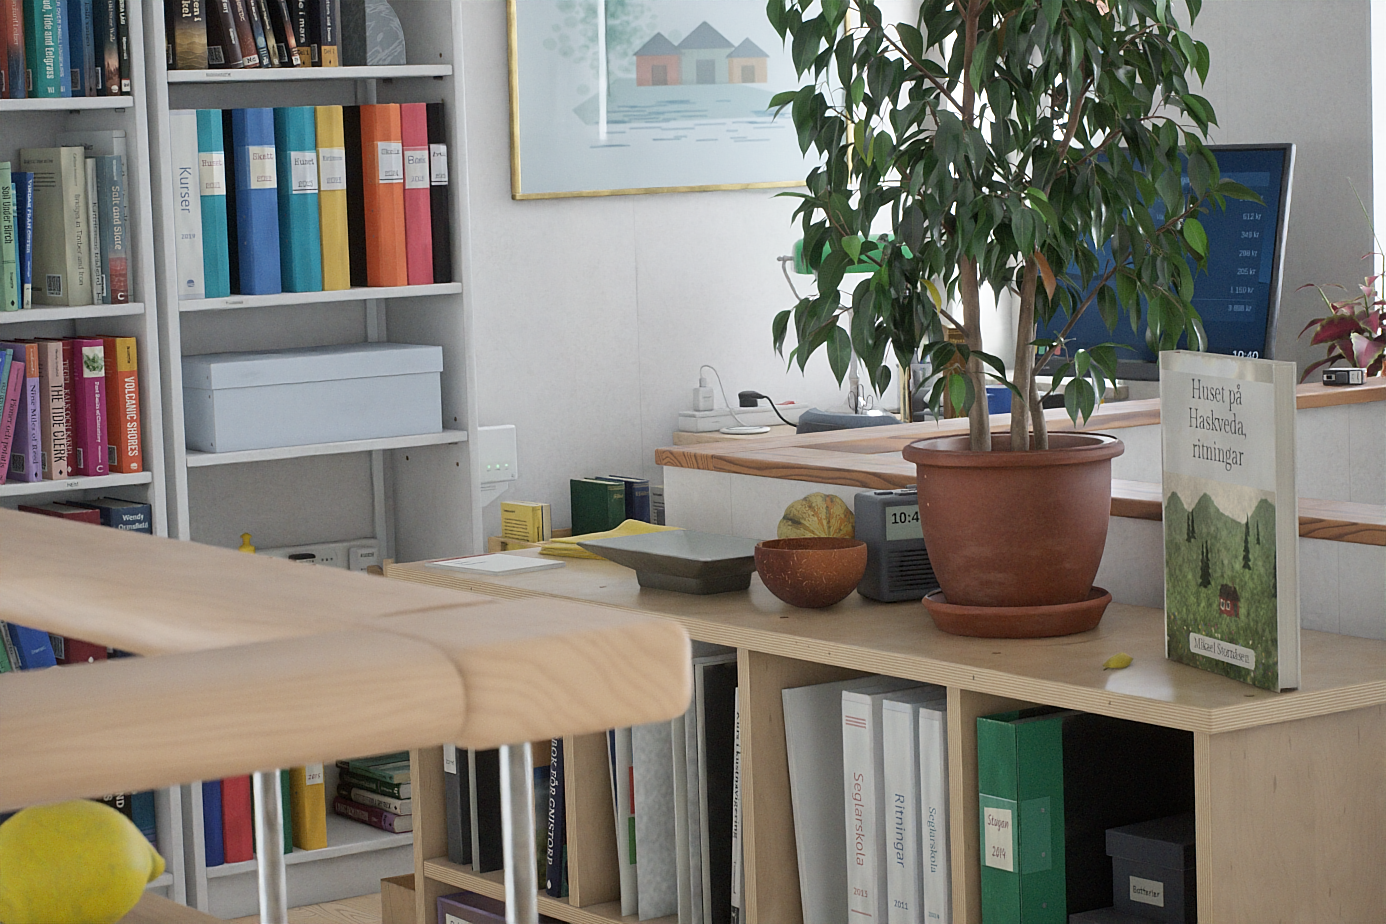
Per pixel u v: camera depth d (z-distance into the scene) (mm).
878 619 3644
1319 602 3468
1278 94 6084
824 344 6782
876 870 3514
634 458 6538
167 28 5664
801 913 3708
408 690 1350
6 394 5499
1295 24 6035
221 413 5734
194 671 1331
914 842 3451
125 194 5632
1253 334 5785
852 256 3361
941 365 3441
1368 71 5895
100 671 1335
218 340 6017
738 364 6664
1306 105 6030
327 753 1335
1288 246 6096
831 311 3384
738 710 3681
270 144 5747
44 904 1784
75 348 5601
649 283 6533
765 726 3665
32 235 5693
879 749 3508
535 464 6411
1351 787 3166
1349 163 5956
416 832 4268
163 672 1330
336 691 1334
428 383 5956
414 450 6155
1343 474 5001
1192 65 3563
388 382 5911
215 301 5696
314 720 1325
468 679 1367
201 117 5671
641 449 6546
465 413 5996
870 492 3805
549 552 4287
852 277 6811
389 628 1428
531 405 6397
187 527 5689
